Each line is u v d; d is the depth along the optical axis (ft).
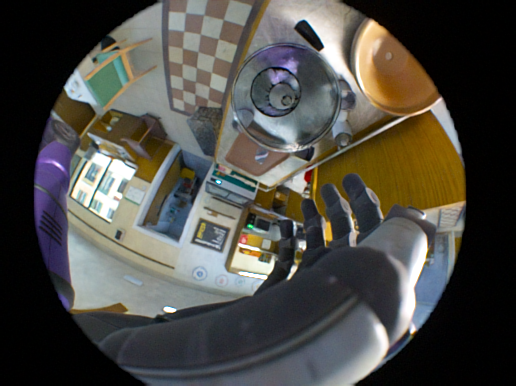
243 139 2.301
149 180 7.631
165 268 6.889
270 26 0.616
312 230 0.510
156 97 4.906
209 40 2.387
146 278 5.657
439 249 5.797
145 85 4.149
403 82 0.482
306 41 0.669
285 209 8.761
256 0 1.129
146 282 5.283
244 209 9.163
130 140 5.320
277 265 0.518
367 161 1.238
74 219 4.735
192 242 7.860
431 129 0.474
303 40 0.669
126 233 6.401
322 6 0.306
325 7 0.305
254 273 8.367
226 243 8.688
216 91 4.338
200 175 14.028
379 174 1.050
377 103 0.695
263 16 0.531
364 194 0.340
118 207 6.489
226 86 4.051
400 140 0.835
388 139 0.985
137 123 6.198
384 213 0.896
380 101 0.695
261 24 0.611
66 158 0.378
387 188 0.928
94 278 2.915
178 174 11.509
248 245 9.155
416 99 0.450
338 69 0.802
